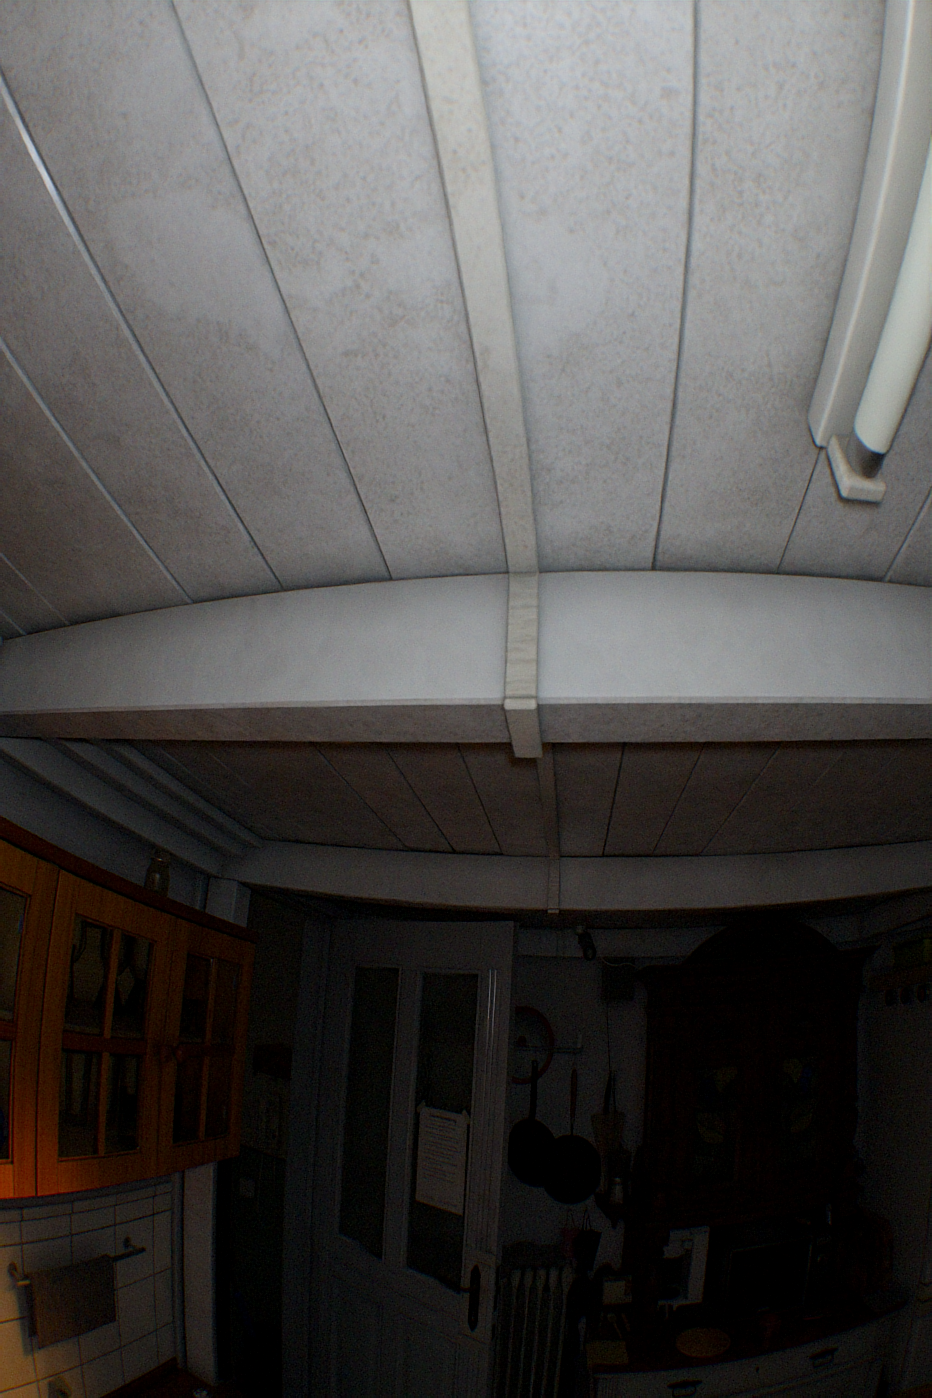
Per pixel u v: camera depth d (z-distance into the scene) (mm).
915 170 134
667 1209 1550
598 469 369
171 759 955
